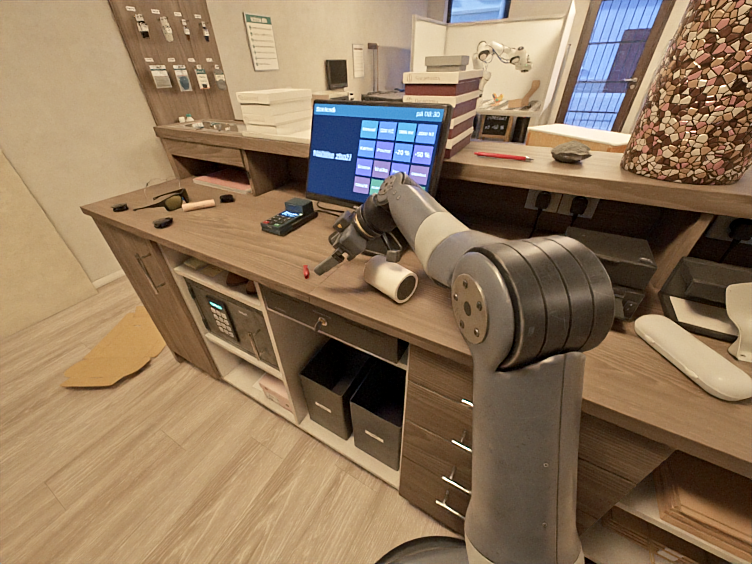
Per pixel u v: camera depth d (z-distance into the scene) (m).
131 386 1.530
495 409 0.240
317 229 0.937
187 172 1.402
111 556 0.998
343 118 0.728
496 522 0.265
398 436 0.956
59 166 1.895
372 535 1.027
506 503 0.253
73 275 2.026
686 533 0.539
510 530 0.257
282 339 0.996
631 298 0.552
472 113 0.823
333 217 1.009
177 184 1.331
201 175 1.436
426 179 0.660
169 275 1.098
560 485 0.239
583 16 4.527
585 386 0.468
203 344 1.306
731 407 0.436
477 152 0.760
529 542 0.251
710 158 0.536
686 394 0.454
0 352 1.736
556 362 0.213
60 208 1.950
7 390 1.527
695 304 0.593
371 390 1.173
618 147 2.549
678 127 0.544
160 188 1.290
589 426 0.492
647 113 0.590
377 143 0.698
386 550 0.995
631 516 0.724
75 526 1.066
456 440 0.640
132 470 1.210
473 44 4.591
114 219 1.030
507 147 0.842
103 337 1.815
